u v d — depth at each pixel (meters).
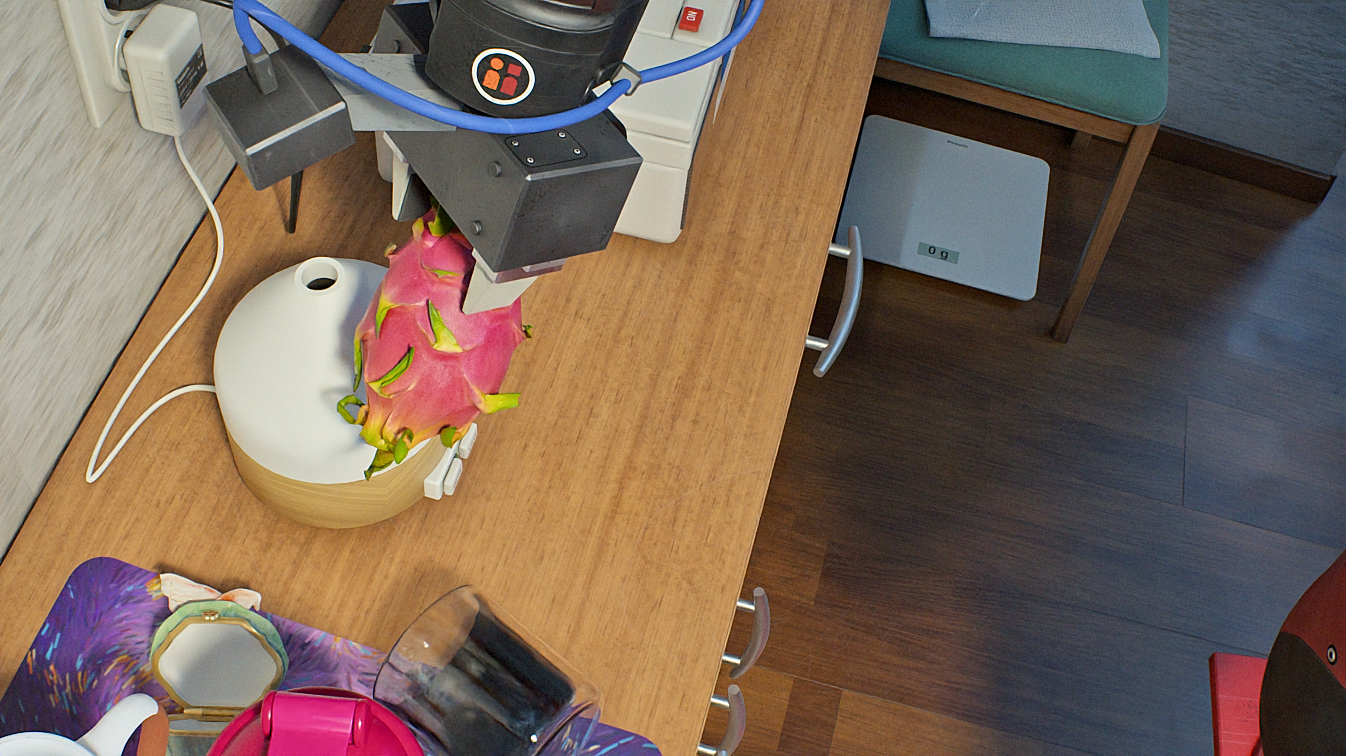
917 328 2.005
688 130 0.862
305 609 0.779
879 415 1.910
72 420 0.858
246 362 0.739
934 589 1.759
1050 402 1.947
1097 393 1.964
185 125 0.800
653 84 0.878
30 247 0.756
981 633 1.728
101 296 0.856
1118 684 1.699
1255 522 1.856
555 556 0.813
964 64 1.691
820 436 1.882
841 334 1.058
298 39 0.475
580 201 0.571
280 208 0.951
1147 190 2.217
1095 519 1.839
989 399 1.942
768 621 1.116
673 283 0.939
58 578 0.775
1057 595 1.767
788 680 1.672
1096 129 1.738
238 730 0.552
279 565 0.794
